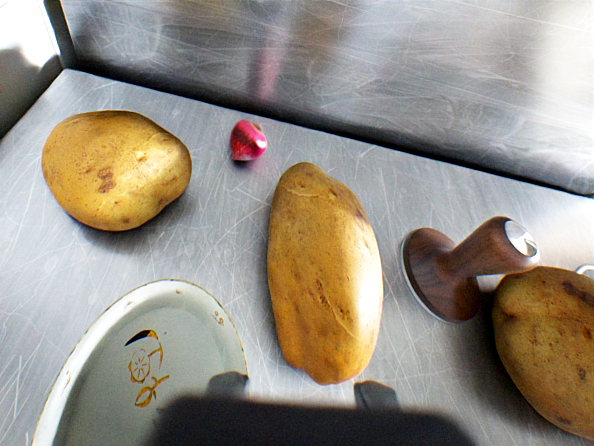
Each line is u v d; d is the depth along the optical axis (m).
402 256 0.249
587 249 0.283
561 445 0.188
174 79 0.340
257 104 0.344
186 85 0.343
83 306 0.197
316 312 0.171
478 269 0.203
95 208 0.197
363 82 0.294
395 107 0.309
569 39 0.230
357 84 0.297
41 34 0.315
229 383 0.089
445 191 0.302
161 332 0.183
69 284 0.204
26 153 0.261
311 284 0.178
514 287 0.211
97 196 0.197
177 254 0.226
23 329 0.185
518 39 0.237
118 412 0.160
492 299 0.240
